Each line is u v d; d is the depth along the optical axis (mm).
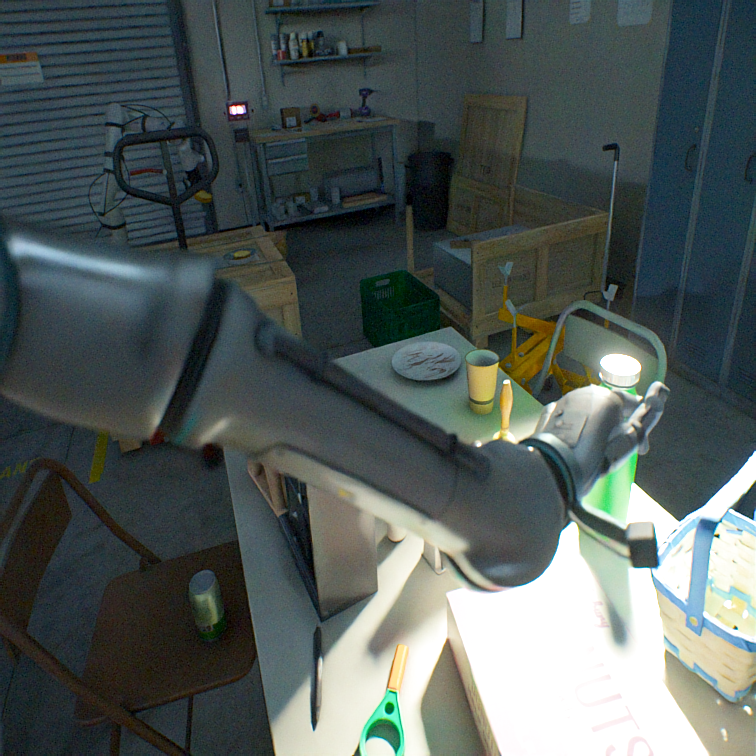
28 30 4572
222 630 1164
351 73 5790
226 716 1531
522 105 4324
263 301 2637
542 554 331
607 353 1576
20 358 196
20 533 1051
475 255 2983
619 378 803
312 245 5403
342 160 6054
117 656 1152
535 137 4296
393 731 679
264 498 1064
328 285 4404
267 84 5497
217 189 5629
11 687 1657
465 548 323
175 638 1178
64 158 4967
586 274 3381
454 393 1335
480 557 324
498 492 322
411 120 6223
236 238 3408
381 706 694
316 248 5305
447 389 1353
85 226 5208
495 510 318
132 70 4968
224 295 241
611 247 3726
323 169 6002
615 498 866
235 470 1146
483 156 4933
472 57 4952
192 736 1492
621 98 3418
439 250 3726
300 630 811
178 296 219
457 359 1443
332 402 262
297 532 949
